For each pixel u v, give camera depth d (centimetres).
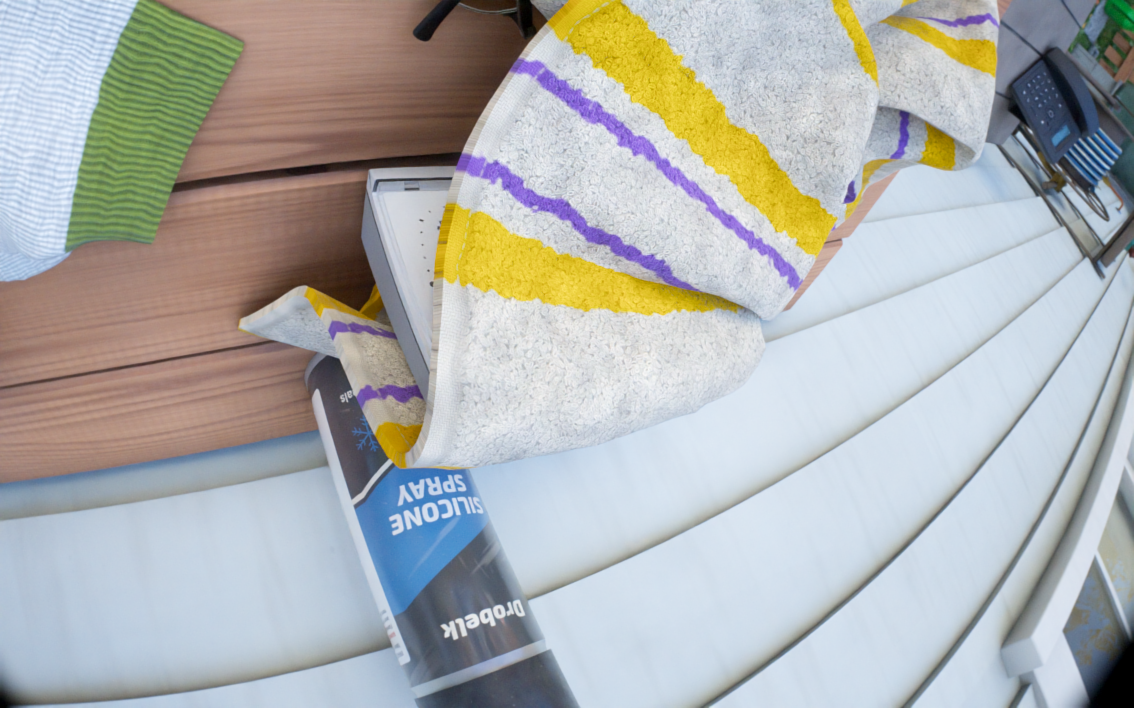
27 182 11.8
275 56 16.0
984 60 20.5
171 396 25.5
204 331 23.4
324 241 22.9
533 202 16.9
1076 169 124.9
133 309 20.3
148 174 15.7
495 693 19.5
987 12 20.5
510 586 23.5
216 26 14.2
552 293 17.7
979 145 20.9
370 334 19.5
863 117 18.5
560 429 16.8
